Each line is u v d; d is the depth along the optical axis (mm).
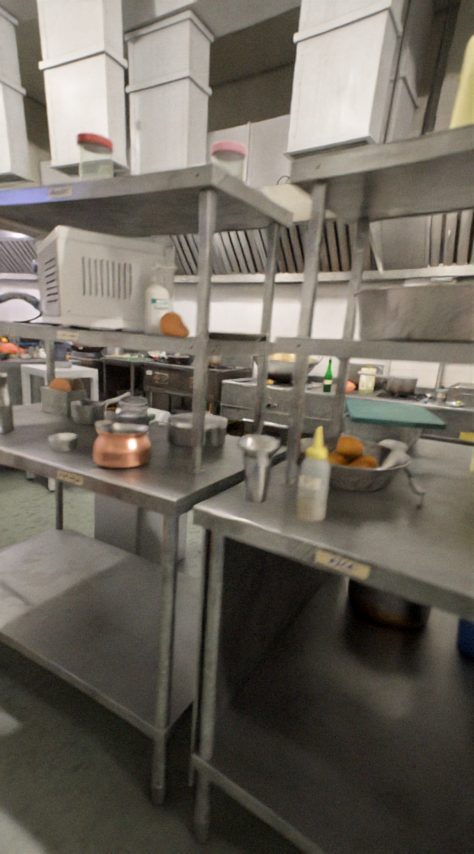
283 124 3833
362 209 1216
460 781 1168
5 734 1462
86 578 1876
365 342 987
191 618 1656
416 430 1693
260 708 1300
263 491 1039
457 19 3463
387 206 1187
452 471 1413
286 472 1175
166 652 1174
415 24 3335
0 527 2791
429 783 1153
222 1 2985
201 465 1314
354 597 1768
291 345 1077
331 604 1798
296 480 1229
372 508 1062
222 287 4905
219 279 4676
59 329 1411
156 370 4677
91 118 2965
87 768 1363
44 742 1436
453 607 753
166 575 1126
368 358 989
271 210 1297
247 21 3131
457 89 3498
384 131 3436
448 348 908
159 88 3280
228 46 4031
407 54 3328
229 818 1259
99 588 1811
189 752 1417
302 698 1344
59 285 1324
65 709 1544
